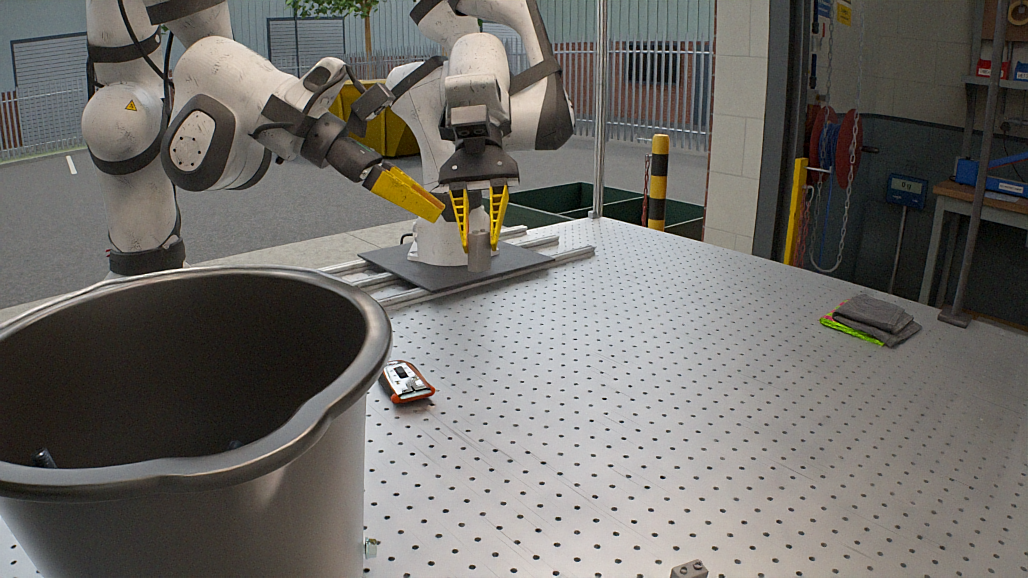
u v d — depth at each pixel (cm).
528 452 66.3
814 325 96.6
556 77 87.2
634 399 76.2
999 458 57.4
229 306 52.7
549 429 70.2
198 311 52.3
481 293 112.8
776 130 205.7
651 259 131.8
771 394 75.9
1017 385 72.6
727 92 216.9
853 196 291.1
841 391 75.5
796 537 50.7
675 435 68.1
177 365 52.4
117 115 69.8
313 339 51.0
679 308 104.8
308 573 35.8
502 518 55.7
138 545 27.5
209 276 51.9
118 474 24.6
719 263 128.9
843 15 238.0
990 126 83.3
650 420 71.4
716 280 118.5
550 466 63.4
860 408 71.1
